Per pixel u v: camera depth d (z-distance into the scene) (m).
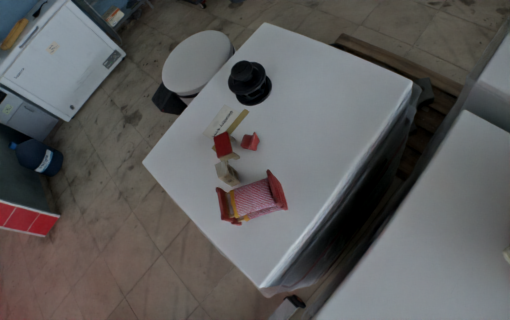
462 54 1.474
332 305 0.498
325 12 1.967
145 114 2.168
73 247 1.894
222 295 1.404
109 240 1.799
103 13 2.753
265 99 0.739
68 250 1.901
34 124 2.462
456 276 0.442
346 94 0.669
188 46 1.201
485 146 0.509
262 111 0.732
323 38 1.868
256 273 0.572
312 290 1.274
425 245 0.483
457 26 1.556
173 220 1.689
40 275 1.909
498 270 0.419
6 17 2.094
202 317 1.387
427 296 0.447
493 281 0.415
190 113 0.817
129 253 1.702
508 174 0.473
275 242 0.586
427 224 0.497
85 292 1.698
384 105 0.624
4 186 1.772
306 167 0.630
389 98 0.627
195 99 0.833
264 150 0.684
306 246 0.637
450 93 1.294
